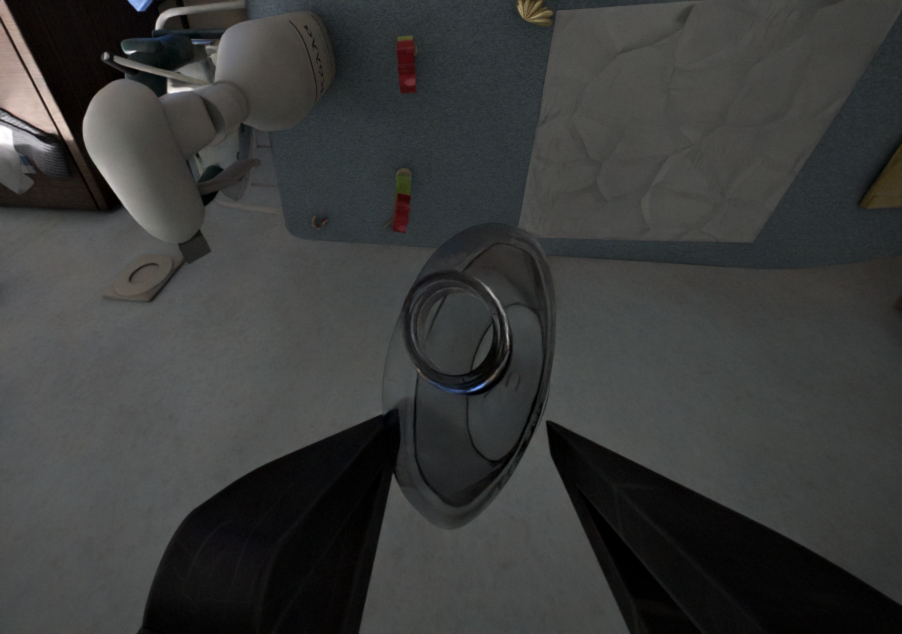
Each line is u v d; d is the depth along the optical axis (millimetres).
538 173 388
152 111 123
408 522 268
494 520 268
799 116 325
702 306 441
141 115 118
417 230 452
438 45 333
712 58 309
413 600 234
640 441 313
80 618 230
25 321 443
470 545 257
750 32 295
